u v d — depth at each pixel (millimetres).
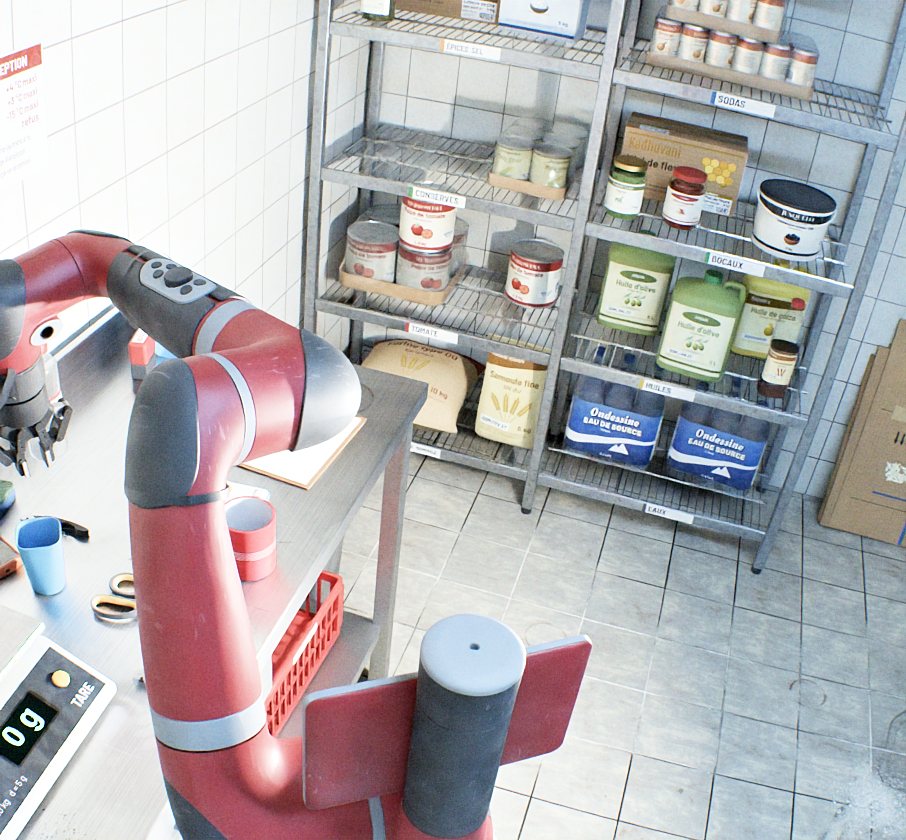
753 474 2818
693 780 2187
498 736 764
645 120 2574
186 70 1846
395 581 2124
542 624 2575
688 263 2885
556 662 824
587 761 2213
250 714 849
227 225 2228
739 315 2500
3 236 1445
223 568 814
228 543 824
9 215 1445
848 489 2966
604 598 2681
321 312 3020
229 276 2313
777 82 2174
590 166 2331
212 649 814
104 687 1141
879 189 2589
